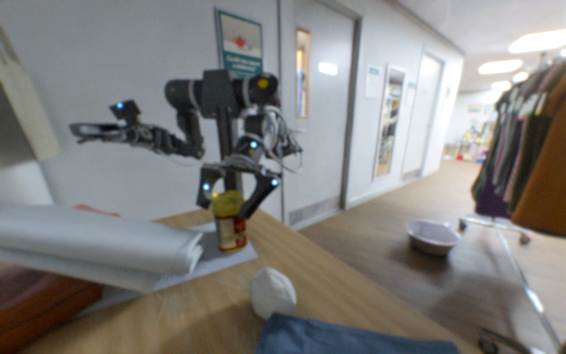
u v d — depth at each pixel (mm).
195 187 1329
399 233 1985
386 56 2279
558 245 1779
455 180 3770
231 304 252
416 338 211
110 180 1053
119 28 940
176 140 739
